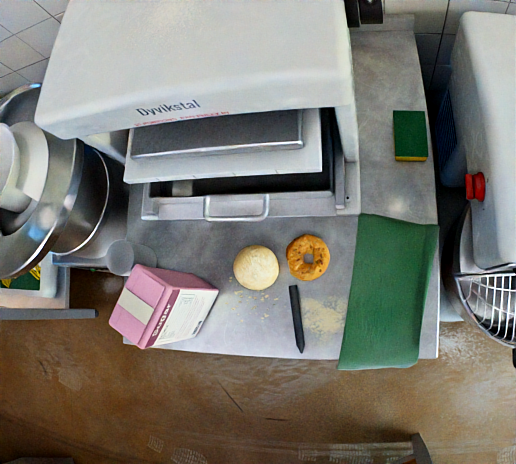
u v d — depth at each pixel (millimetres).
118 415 1604
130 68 488
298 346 758
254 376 1496
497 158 594
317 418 1412
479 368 1296
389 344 729
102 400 1634
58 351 1729
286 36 439
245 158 649
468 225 777
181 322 703
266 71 438
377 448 1336
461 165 930
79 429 1642
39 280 1455
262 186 806
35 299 1570
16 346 1806
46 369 1735
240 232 837
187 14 481
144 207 868
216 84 454
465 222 780
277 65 436
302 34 435
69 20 546
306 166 623
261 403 1472
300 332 761
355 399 1392
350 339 748
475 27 630
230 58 452
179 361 1576
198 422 1516
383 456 1324
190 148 644
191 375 1555
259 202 806
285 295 795
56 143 831
